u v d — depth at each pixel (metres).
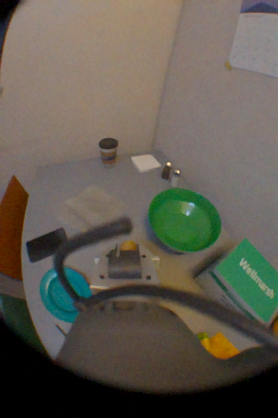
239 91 0.320
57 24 0.182
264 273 0.195
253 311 0.123
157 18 0.374
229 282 0.184
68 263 0.229
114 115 0.630
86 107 0.526
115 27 0.337
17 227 0.252
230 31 0.255
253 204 0.343
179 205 0.470
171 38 0.482
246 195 0.363
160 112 0.724
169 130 0.675
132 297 0.083
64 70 0.358
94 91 0.500
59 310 0.110
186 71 0.485
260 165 0.314
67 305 0.135
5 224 0.191
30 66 0.238
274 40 0.162
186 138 0.572
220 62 0.340
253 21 0.173
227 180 0.422
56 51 0.276
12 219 0.238
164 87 0.649
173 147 0.668
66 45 0.285
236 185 0.393
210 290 0.229
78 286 0.189
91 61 0.401
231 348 0.087
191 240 0.375
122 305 0.058
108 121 0.632
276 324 0.102
